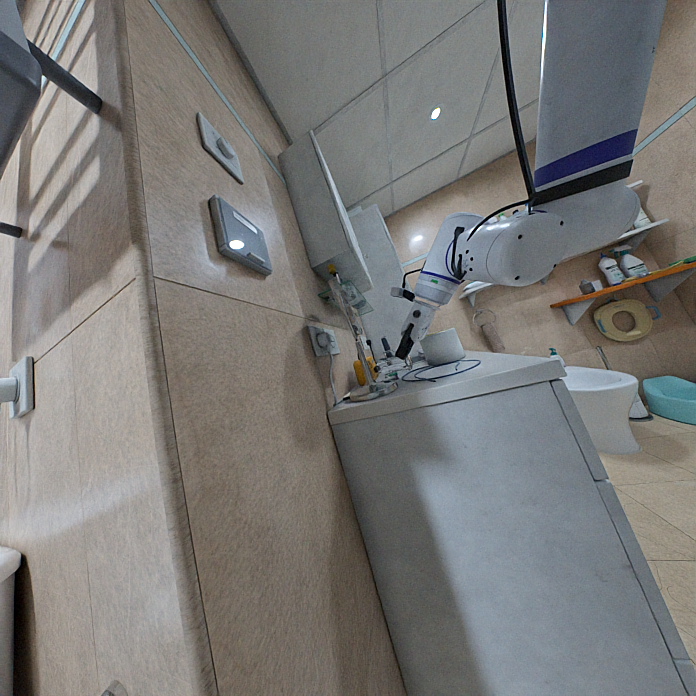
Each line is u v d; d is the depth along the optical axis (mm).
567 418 261
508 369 289
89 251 206
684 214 983
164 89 263
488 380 292
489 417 292
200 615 125
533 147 1416
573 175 247
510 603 269
